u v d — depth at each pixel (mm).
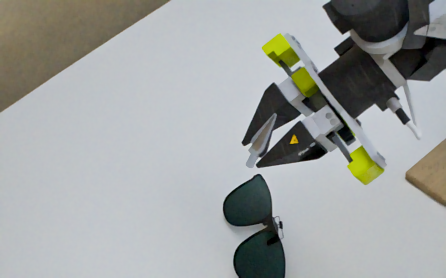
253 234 1121
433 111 1236
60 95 1287
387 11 857
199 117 1250
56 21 1385
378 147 1206
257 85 1278
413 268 1100
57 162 1219
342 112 927
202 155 1213
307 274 1103
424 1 856
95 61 1321
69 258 1133
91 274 1118
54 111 1271
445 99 1248
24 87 1415
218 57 1312
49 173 1209
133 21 1502
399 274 1096
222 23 1352
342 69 924
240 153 1211
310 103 957
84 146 1232
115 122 1253
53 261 1132
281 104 945
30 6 1332
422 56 912
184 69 1302
